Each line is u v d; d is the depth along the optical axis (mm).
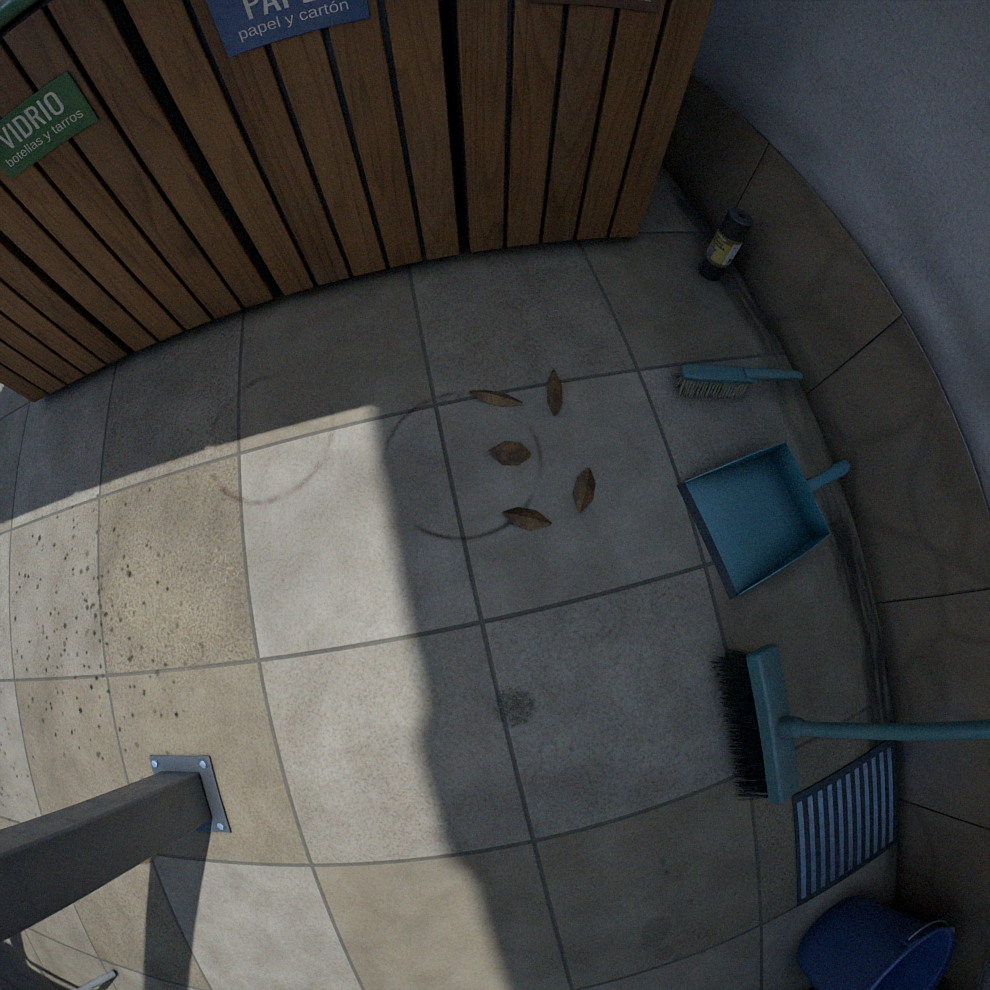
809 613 684
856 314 592
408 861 587
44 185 358
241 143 471
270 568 719
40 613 688
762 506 736
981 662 414
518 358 817
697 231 925
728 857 570
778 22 395
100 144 356
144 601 701
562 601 702
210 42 296
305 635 689
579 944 533
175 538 733
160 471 769
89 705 640
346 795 618
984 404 384
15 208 357
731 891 548
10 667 649
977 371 383
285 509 746
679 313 849
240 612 698
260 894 555
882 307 528
